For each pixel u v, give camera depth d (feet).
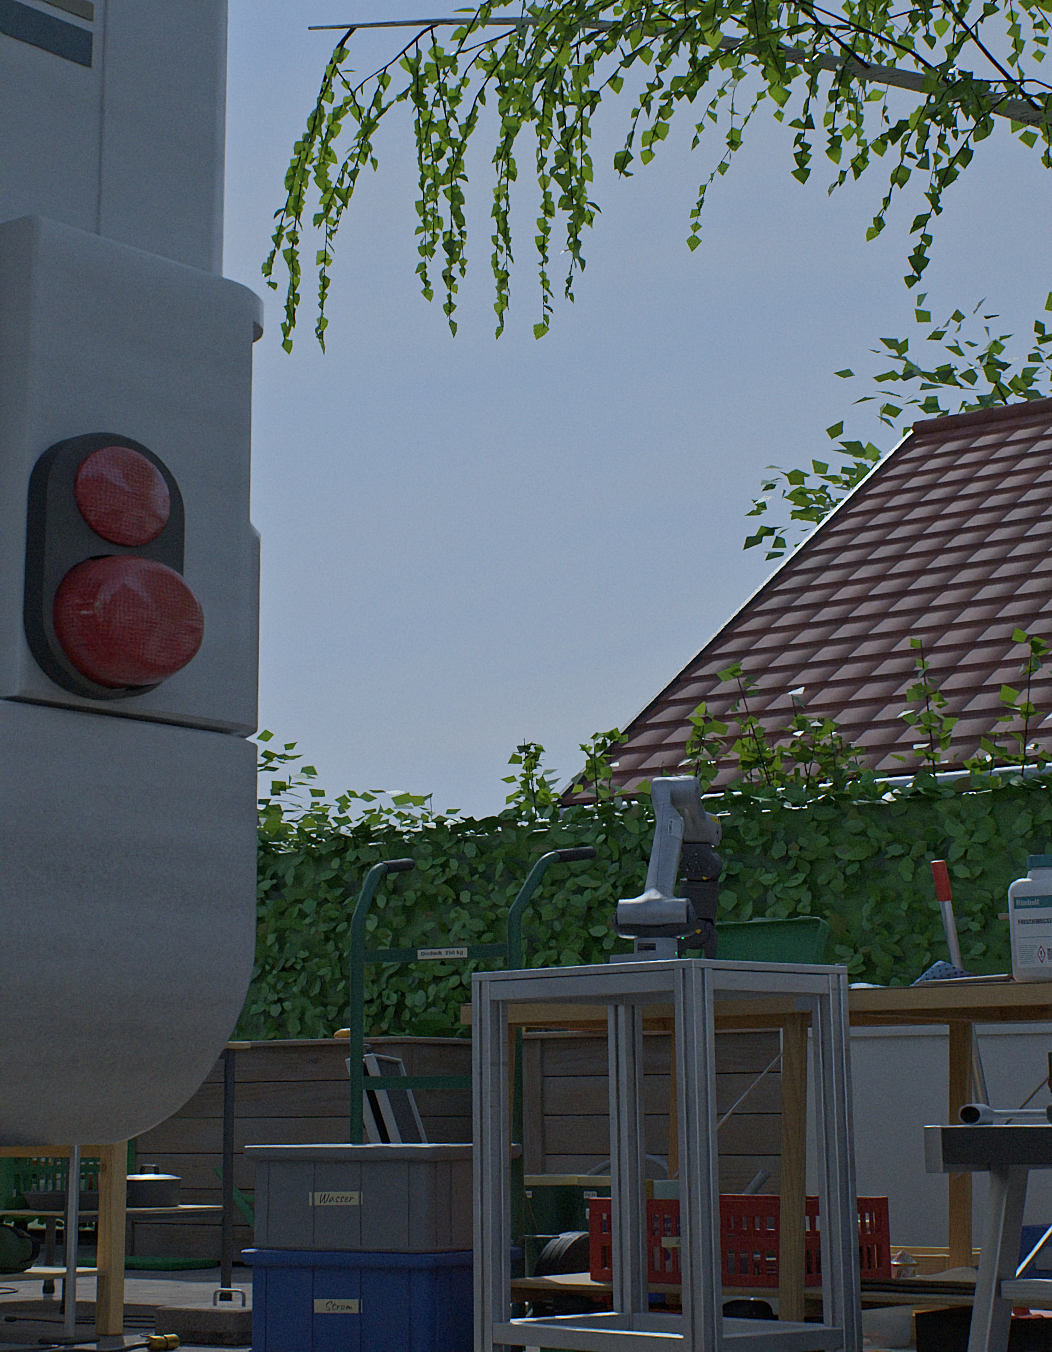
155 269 5.397
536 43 23.001
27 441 5.055
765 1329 13.166
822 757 30.156
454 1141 25.014
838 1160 13.007
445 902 28.193
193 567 5.337
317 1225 15.470
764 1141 22.126
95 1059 5.098
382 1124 18.818
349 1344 15.192
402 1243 15.135
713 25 19.130
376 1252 15.226
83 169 5.454
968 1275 14.579
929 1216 19.339
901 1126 19.570
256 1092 25.624
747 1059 22.382
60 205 5.386
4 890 4.824
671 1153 16.407
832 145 21.849
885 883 25.134
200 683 5.297
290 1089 25.372
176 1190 20.621
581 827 27.437
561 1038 23.585
